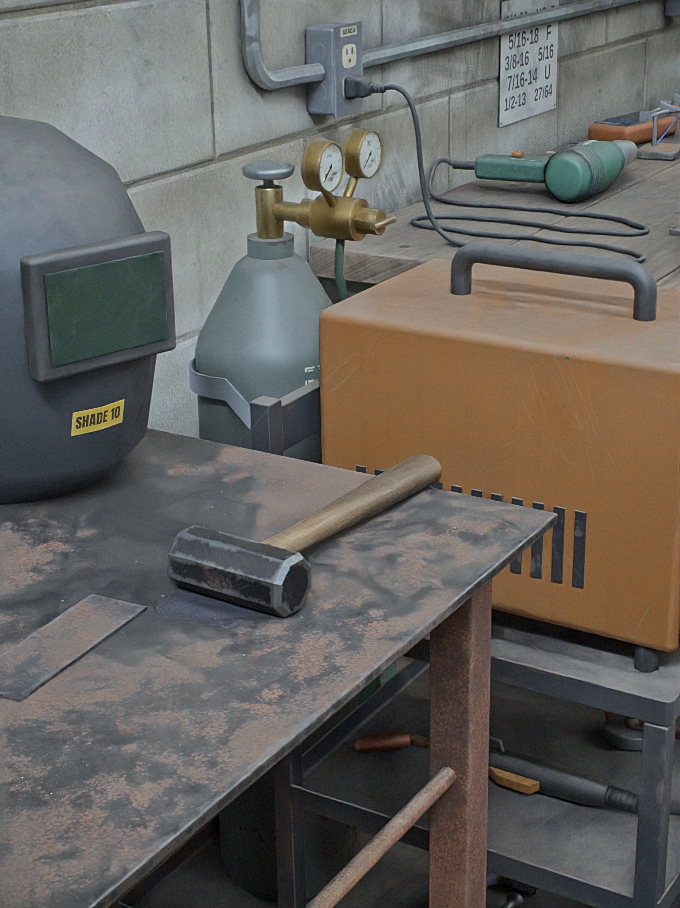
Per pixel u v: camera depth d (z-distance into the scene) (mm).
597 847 1646
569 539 1525
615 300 1609
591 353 1454
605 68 2913
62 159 1300
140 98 1782
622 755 1810
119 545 1286
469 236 2130
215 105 1909
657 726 1453
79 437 1317
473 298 1624
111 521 1332
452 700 1355
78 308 1245
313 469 1434
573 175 2275
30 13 1614
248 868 1958
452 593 1196
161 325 1302
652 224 2180
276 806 1740
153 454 1475
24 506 1364
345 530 1307
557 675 1491
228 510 1350
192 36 1843
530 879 1587
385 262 2045
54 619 1158
